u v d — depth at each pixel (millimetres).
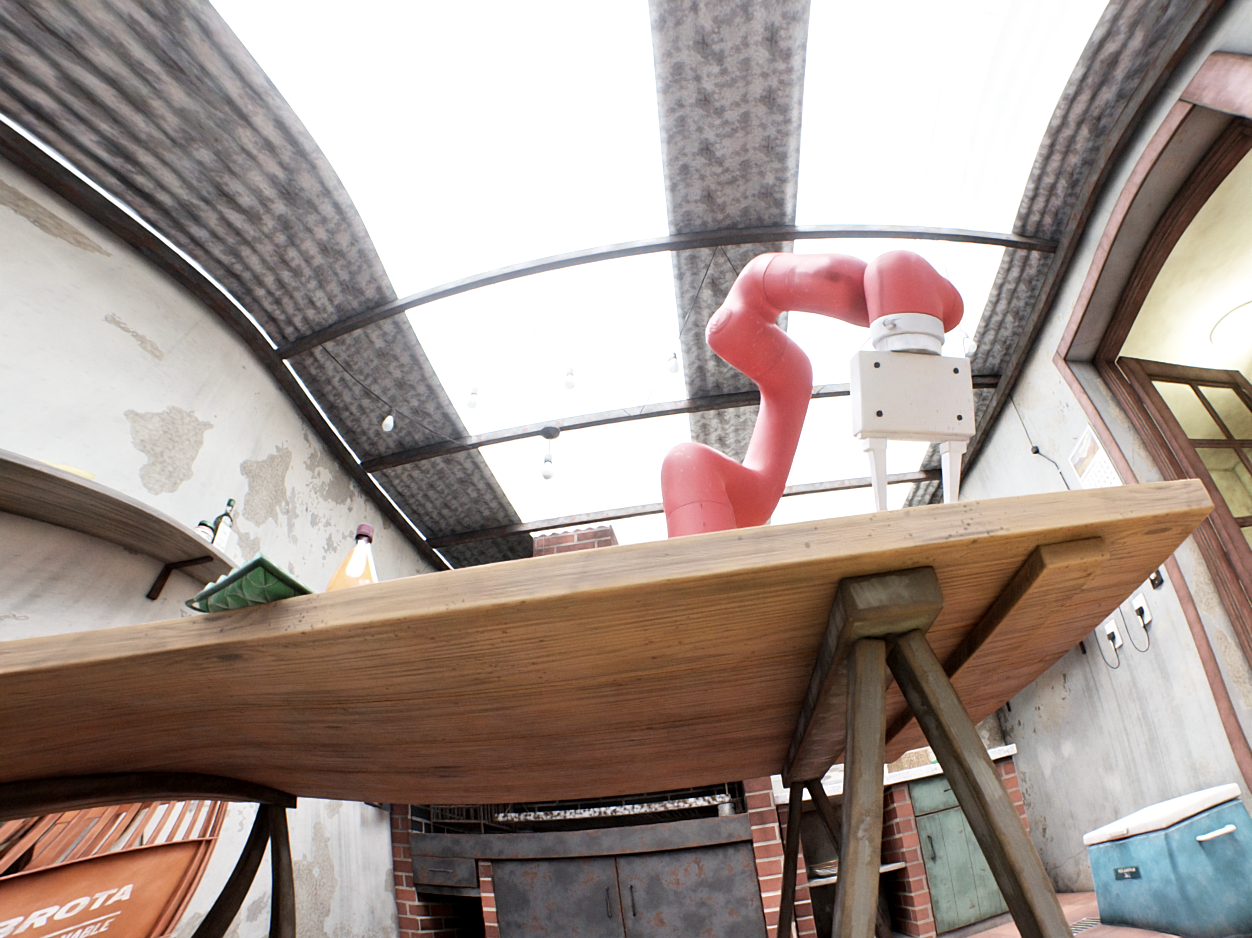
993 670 553
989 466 3095
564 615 355
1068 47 1552
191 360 1376
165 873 952
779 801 2582
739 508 725
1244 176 1974
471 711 495
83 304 1188
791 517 4083
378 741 563
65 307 1163
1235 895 1182
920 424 542
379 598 335
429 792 849
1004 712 3247
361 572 741
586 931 2163
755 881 2279
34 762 499
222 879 1278
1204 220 2117
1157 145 1316
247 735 528
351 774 719
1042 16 1641
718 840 2352
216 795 737
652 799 3107
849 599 354
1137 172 1391
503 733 567
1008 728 3203
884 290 530
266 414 1741
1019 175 2003
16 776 533
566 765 725
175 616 1259
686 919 2199
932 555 355
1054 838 2639
